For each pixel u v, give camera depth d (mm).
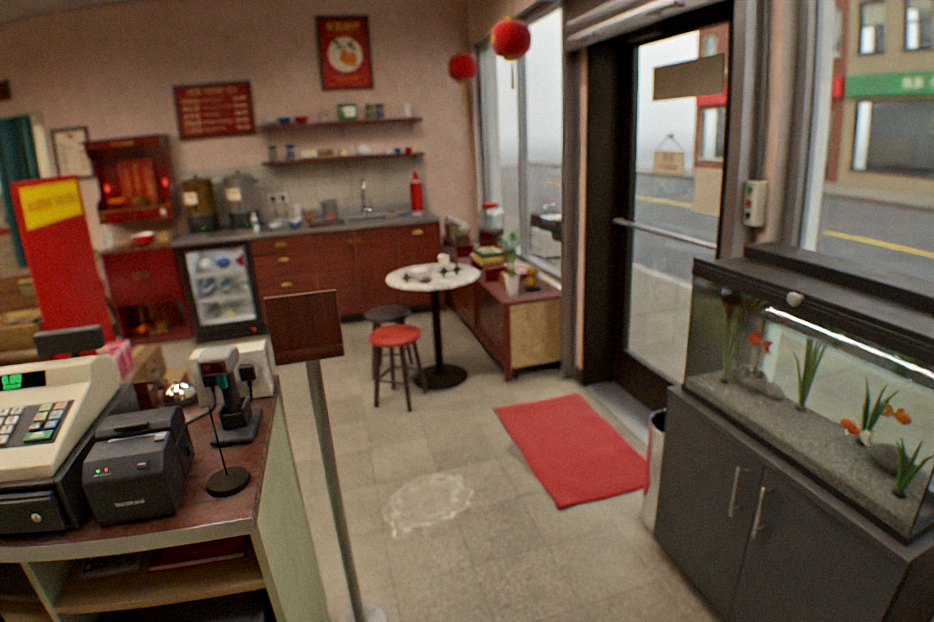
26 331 2182
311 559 1403
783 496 1192
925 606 1003
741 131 1570
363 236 4225
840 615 1021
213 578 868
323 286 4233
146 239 3903
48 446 758
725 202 1687
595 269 2920
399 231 4294
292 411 2985
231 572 884
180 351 3956
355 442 2648
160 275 4003
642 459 2381
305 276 4168
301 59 4215
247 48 4064
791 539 1171
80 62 3693
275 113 4274
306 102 4324
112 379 1003
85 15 3604
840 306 1021
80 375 903
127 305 3991
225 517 799
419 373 3083
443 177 4857
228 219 4382
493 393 3099
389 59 4424
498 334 3192
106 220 3874
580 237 2937
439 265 3348
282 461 1196
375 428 2773
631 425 2679
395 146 4648
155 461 777
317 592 1397
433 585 1743
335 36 4236
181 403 1160
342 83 4361
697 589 1646
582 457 2430
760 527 1254
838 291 1159
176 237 4265
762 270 1366
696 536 1558
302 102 4314
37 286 2131
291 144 4382
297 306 1185
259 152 4322
